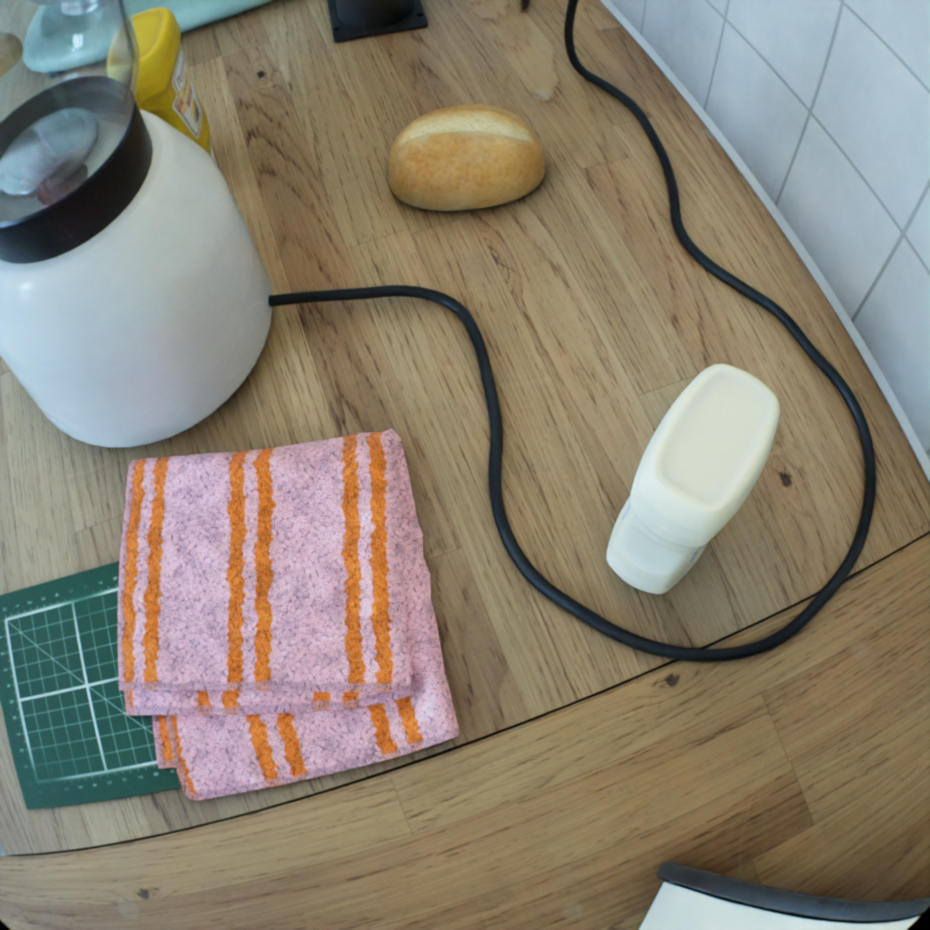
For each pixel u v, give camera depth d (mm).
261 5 639
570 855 378
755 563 436
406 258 521
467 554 443
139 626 410
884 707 399
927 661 408
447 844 382
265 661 403
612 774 395
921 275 401
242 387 487
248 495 437
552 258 519
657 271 514
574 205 536
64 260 347
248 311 453
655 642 415
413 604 422
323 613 415
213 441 473
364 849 382
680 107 577
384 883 374
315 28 626
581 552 442
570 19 537
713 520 299
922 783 377
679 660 417
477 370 487
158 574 422
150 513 437
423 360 491
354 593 419
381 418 476
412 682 407
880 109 373
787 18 413
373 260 521
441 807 390
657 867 373
